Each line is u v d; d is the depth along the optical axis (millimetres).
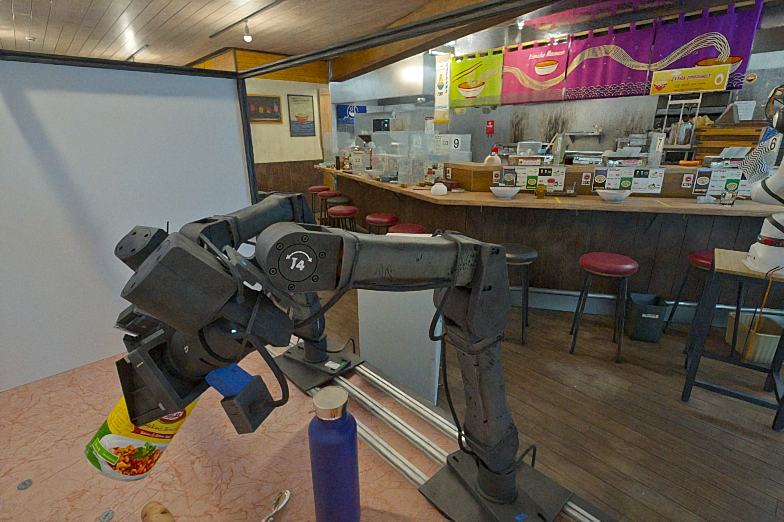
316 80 6323
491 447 576
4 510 666
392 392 927
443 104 5148
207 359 359
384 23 4285
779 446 1718
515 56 4251
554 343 2570
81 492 698
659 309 2481
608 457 1670
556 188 2834
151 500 682
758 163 2127
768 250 1742
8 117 879
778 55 5163
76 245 1014
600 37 3628
